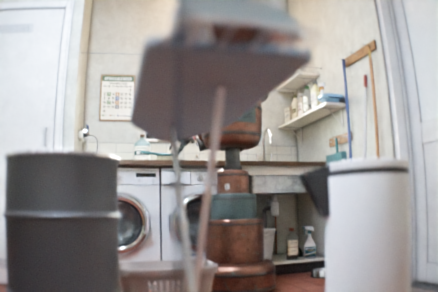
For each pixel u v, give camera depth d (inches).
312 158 145.51
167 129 64.76
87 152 55.79
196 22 28.73
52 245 52.08
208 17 27.87
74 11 113.20
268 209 143.82
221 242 97.27
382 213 54.58
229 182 101.81
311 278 116.32
